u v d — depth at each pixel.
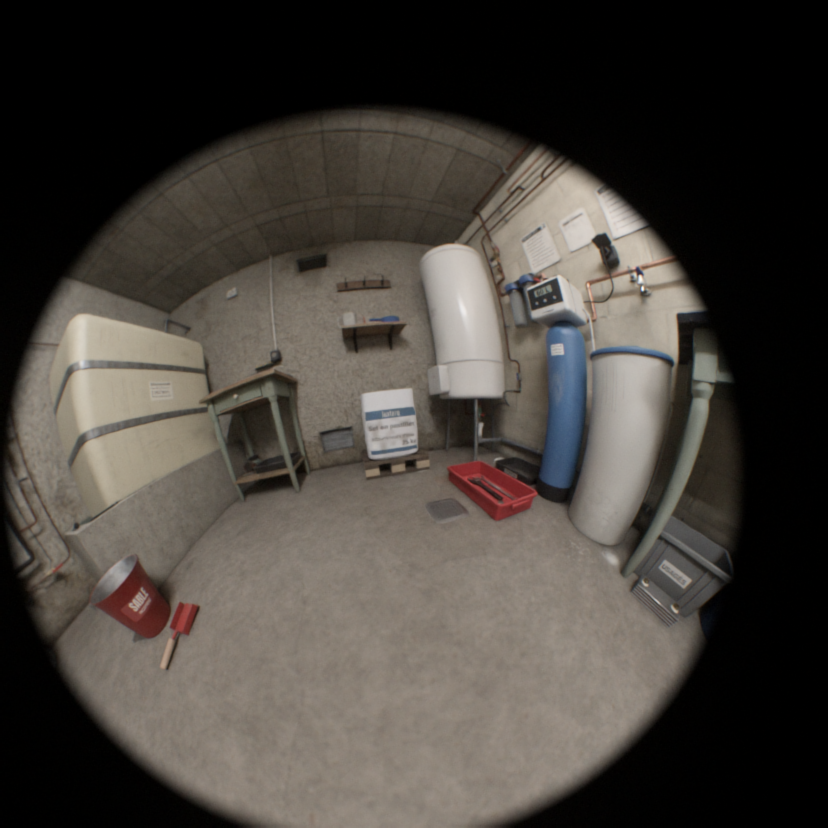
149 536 0.418
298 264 0.848
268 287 0.893
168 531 0.549
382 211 0.435
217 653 0.243
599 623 0.142
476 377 0.965
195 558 0.611
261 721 0.114
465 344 0.898
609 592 0.184
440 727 0.119
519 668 0.178
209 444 1.083
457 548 0.585
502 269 0.524
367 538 0.715
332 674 0.258
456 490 0.960
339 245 0.788
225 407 0.920
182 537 0.639
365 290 1.055
